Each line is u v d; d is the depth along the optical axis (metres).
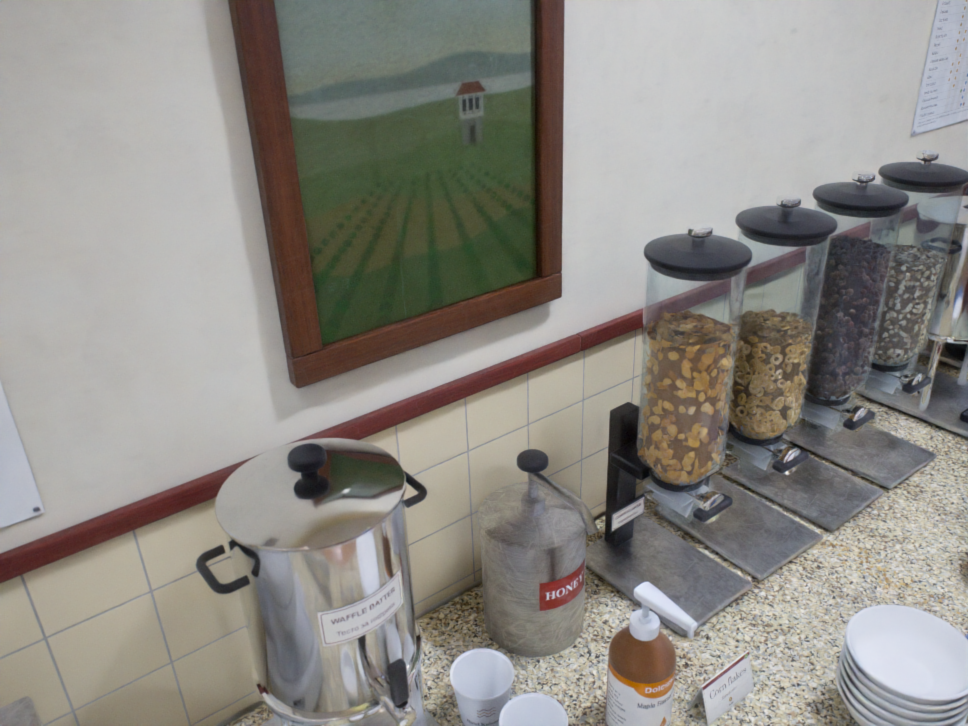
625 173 1.215
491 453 1.240
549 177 1.097
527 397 1.245
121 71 0.760
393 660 0.888
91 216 0.788
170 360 0.887
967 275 1.563
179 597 0.992
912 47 1.573
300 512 0.793
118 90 0.764
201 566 0.814
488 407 1.201
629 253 1.283
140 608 0.964
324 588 0.796
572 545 1.104
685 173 1.297
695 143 1.287
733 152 1.352
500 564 1.121
